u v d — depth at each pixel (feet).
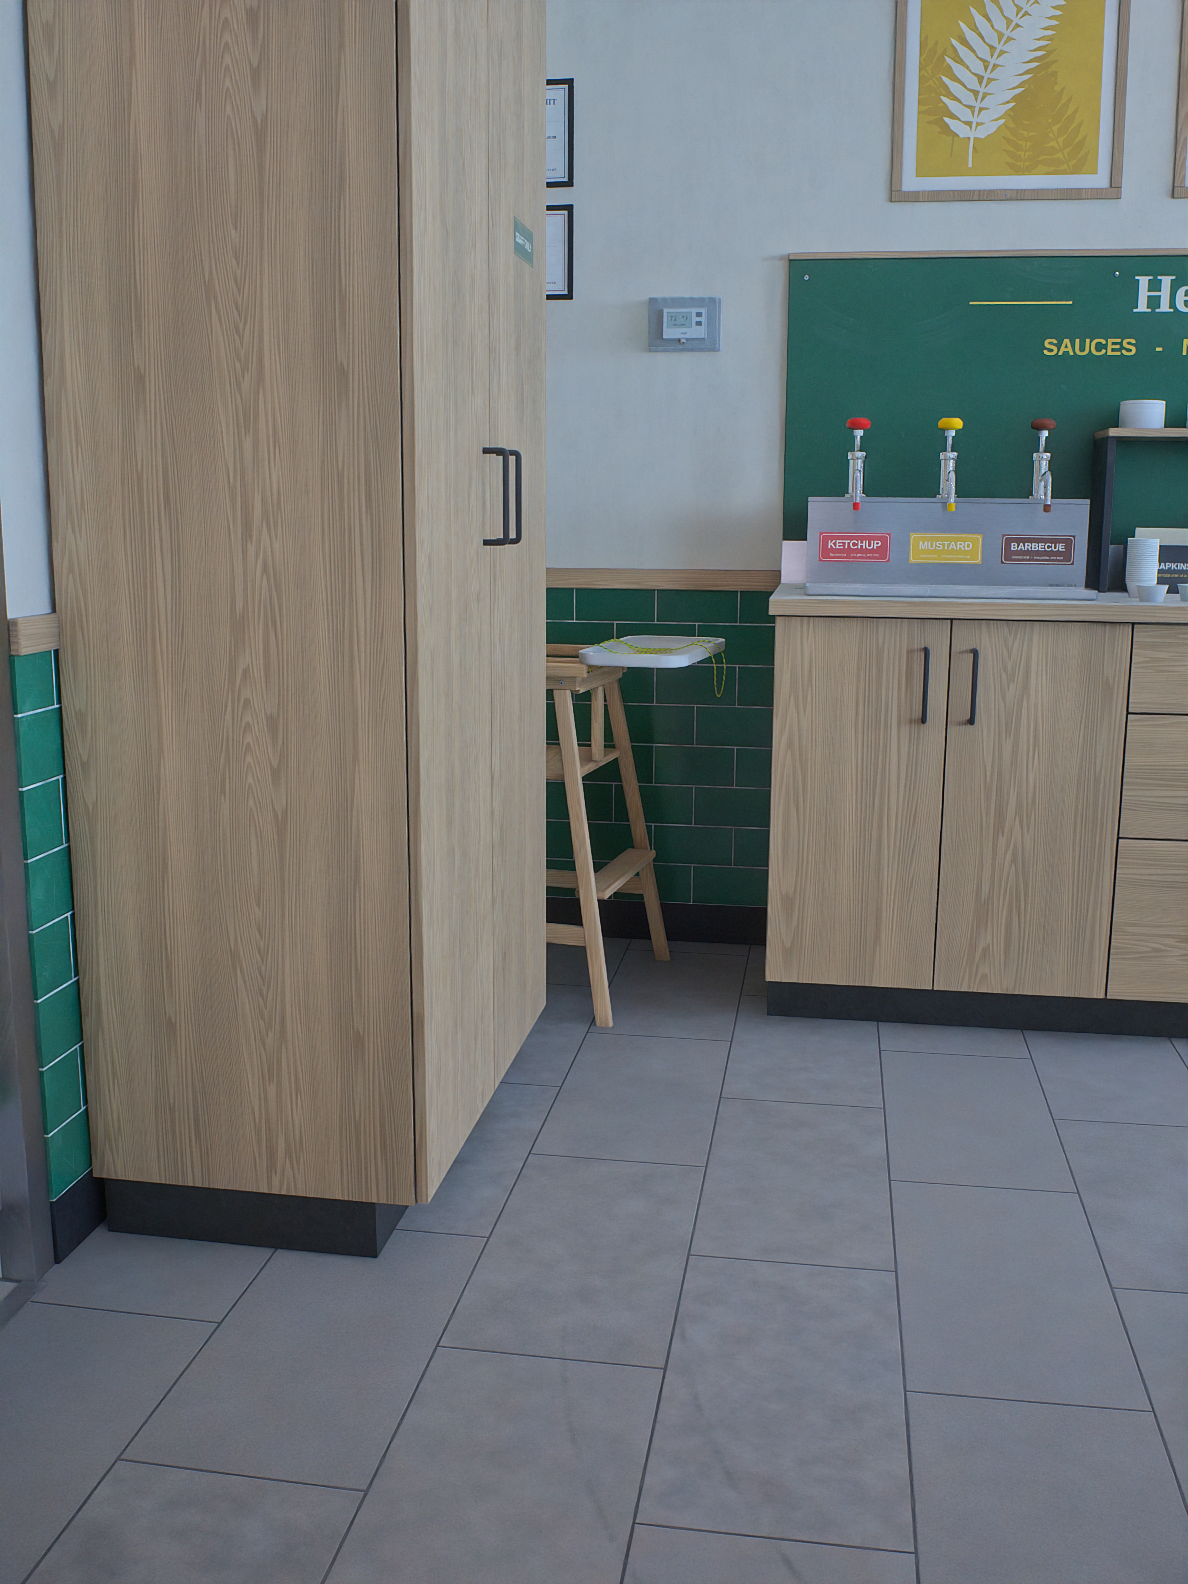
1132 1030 10.024
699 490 11.542
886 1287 6.768
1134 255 10.629
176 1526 5.119
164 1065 7.003
